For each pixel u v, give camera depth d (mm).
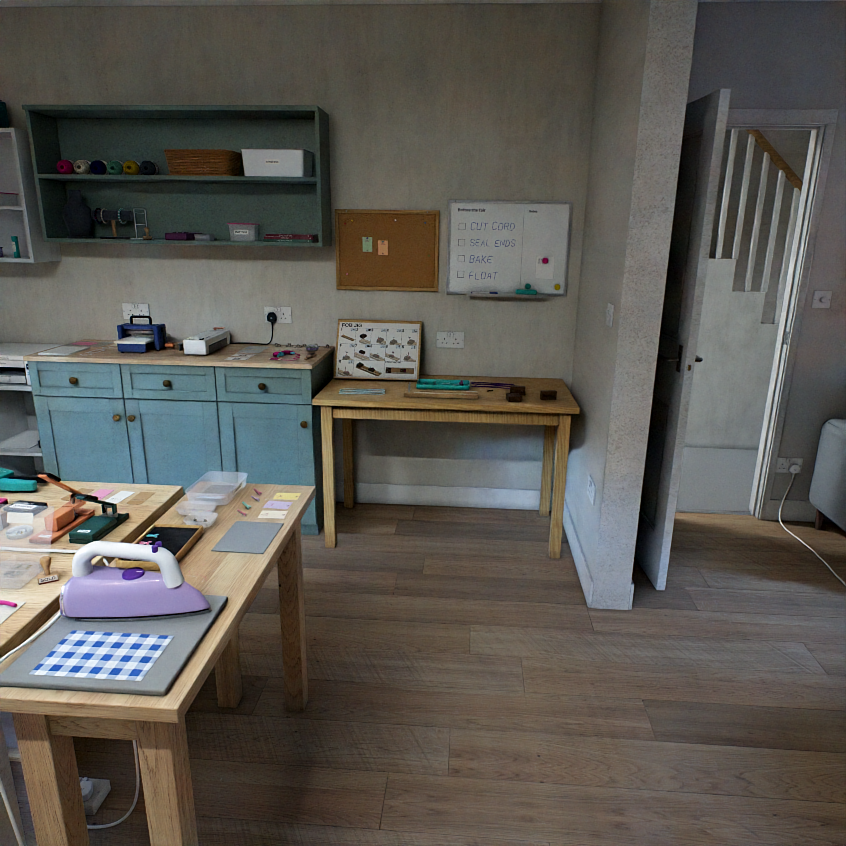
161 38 3170
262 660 2386
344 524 3487
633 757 1971
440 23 3067
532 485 3676
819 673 2361
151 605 1292
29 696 1101
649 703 2198
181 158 3129
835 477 3245
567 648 2481
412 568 3048
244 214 3362
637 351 2437
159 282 3504
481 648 2473
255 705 2162
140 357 3147
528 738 2038
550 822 1750
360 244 3363
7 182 3404
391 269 3387
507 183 3242
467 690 2247
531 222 3277
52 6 3162
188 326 3560
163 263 3474
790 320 3335
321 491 3378
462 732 2059
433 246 3340
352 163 3267
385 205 3312
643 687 2274
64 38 3201
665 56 2161
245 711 2134
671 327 2750
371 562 3096
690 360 2590
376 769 1913
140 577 1305
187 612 1311
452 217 3298
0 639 1251
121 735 1163
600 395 2712
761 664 2406
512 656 2429
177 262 3467
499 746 2005
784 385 3408
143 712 1085
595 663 2397
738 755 1984
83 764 1915
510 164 3217
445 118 3179
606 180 2739
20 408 3708
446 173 3249
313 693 2221
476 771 1911
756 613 2729
